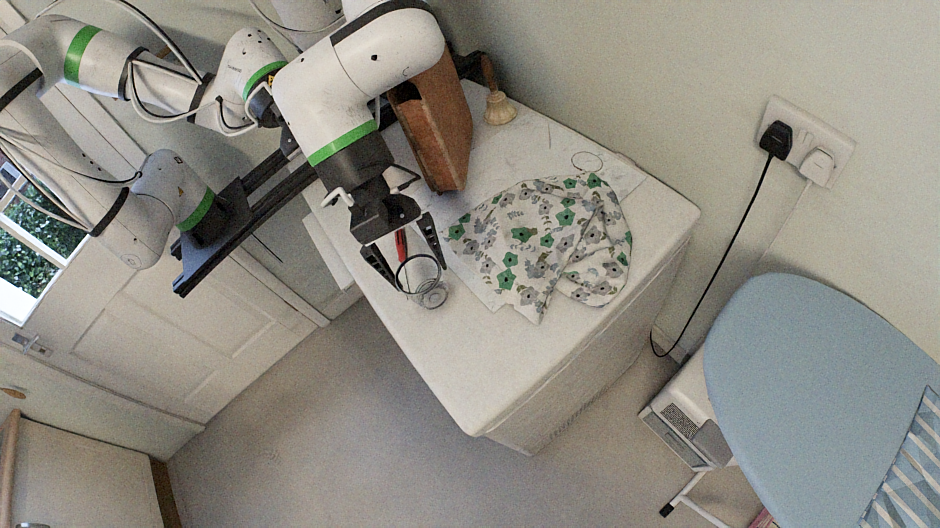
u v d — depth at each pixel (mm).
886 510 225
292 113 404
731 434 364
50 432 856
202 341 1282
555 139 741
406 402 1396
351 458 1312
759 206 560
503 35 860
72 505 759
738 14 368
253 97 508
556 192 651
